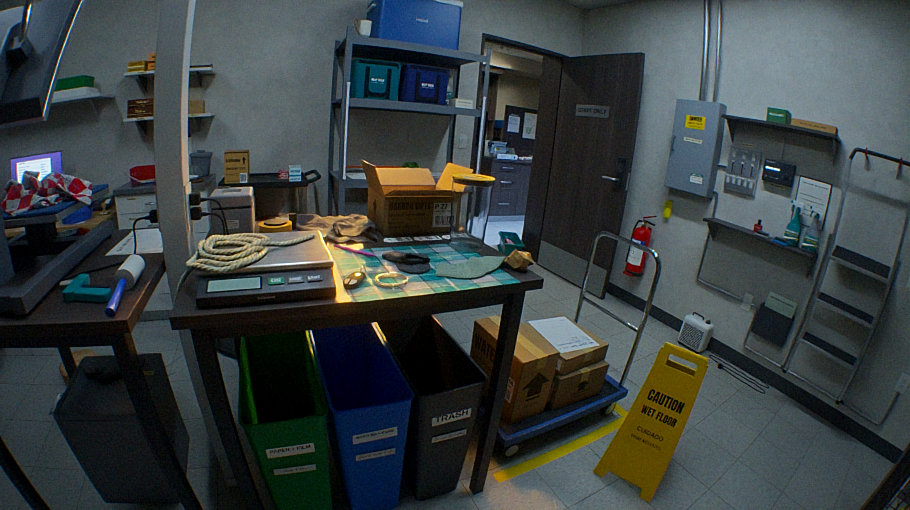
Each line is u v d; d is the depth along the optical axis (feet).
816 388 4.971
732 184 6.835
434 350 4.677
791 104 5.308
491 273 3.187
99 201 6.096
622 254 10.054
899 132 3.244
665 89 8.172
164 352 5.849
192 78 6.657
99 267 2.440
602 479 4.298
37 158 4.985
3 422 2.890
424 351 4.938
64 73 5.106
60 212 2.064
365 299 2.526
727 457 4.388
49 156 5.138
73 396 2.619
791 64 5.085
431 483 3.865
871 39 3.287
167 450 2.282
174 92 2.359
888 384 3.507
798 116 5.218
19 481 1.608
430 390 4.824
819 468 3.632
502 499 4.032
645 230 8.846
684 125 7.524
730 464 4.238
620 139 8.971
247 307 2.234
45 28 1.570
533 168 13.028
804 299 5.443
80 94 5.010
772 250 6.123
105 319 1.786
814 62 4.594
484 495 4.087
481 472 3.968
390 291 2.684
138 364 2.099
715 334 7.441
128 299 2.066
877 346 3.852
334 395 4.567
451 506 3.905
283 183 6.960
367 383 4.688
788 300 5.779
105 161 6.263
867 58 3.495
